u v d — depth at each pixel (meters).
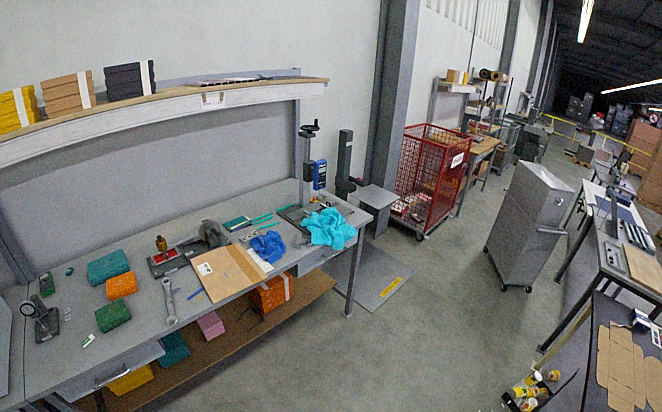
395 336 1.862
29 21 0.565
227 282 1.057
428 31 2.471
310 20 1.528
